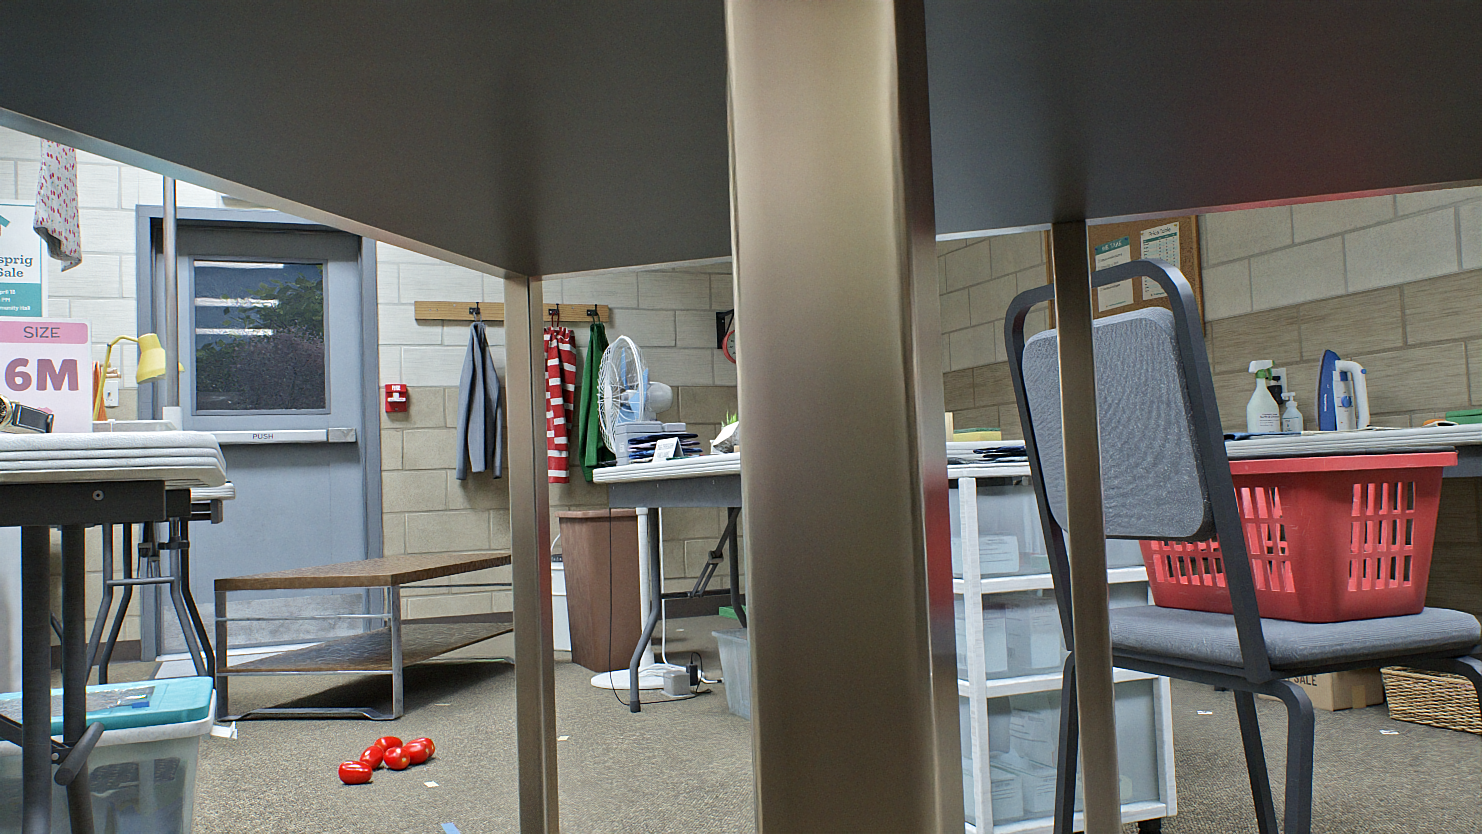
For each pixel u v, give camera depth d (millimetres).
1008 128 484
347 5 339
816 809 121
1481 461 2815
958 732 132
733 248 126
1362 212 3955
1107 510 1648
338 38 362
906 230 121
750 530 124
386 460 5876
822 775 121
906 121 122
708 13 355
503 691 4180
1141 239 4907
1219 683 1548
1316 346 4133
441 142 472
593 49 380
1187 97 453
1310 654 1476
